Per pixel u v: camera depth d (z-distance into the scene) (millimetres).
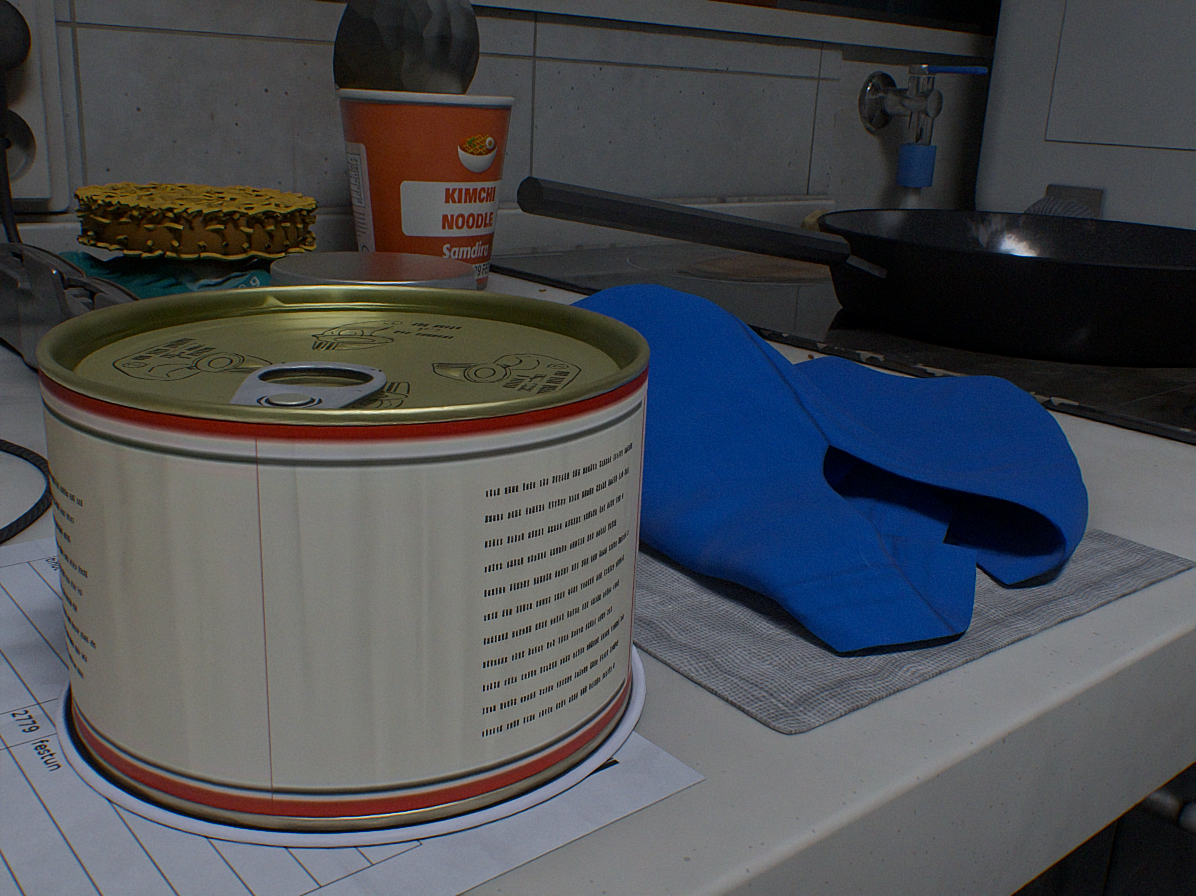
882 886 202
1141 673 254
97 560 174
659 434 300
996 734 217
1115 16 916
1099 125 939
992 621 260
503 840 177
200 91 656
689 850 177
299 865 169
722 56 905
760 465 300
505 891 166
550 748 189
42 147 595
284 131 693
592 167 850
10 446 341
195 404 157
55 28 594
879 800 194
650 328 324
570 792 190
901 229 698
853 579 250
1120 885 339
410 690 171
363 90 600
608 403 181
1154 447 410
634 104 861
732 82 919
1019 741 223
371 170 614
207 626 167
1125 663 248
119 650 176
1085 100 944
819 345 536
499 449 166
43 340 188
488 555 170
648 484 293
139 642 172
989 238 710
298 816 175
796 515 271
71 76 611
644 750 203
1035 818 237
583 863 173
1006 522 317
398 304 251
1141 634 260
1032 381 478
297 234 549
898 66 1056
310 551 162
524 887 167
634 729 211
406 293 251
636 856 175
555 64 806
